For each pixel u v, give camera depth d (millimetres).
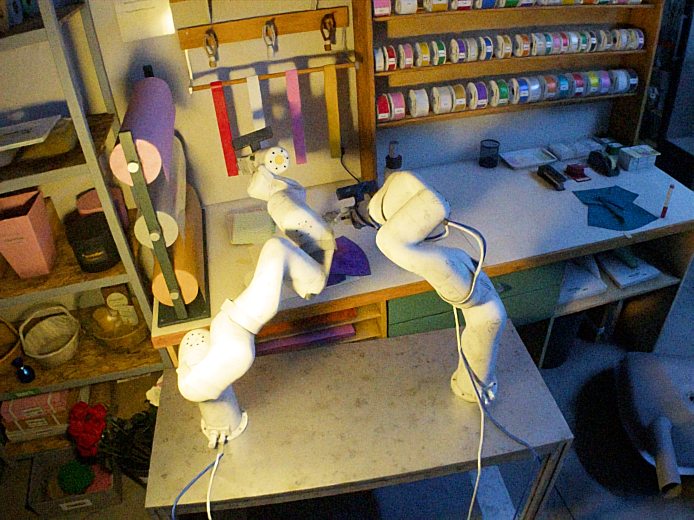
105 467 2025
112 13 1554
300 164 2053
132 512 1896
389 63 1741
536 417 1278
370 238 1785
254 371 1468
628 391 1907
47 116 1682
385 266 1654
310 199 2026
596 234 1726
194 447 1267
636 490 1831
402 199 1165
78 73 1632
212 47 1709
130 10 1561
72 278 1619
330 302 1532
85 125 1325
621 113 2205
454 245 1723
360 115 1948
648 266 2091
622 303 2348
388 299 1582
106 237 1596
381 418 1314
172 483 1184
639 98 2069
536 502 1410
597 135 2294
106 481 1970
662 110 3861
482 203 1929
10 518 1851
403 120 1880
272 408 1359
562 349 2283
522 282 1745
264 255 1076
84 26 1522
